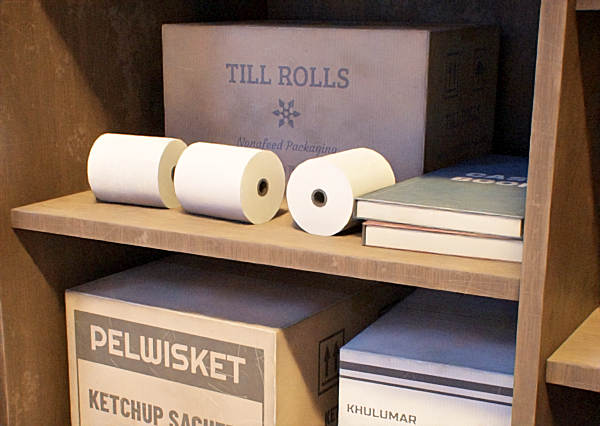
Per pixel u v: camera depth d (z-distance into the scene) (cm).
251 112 110.1
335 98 105.4
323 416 106.6
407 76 101.4
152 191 101.6
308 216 93.2
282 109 108.4
